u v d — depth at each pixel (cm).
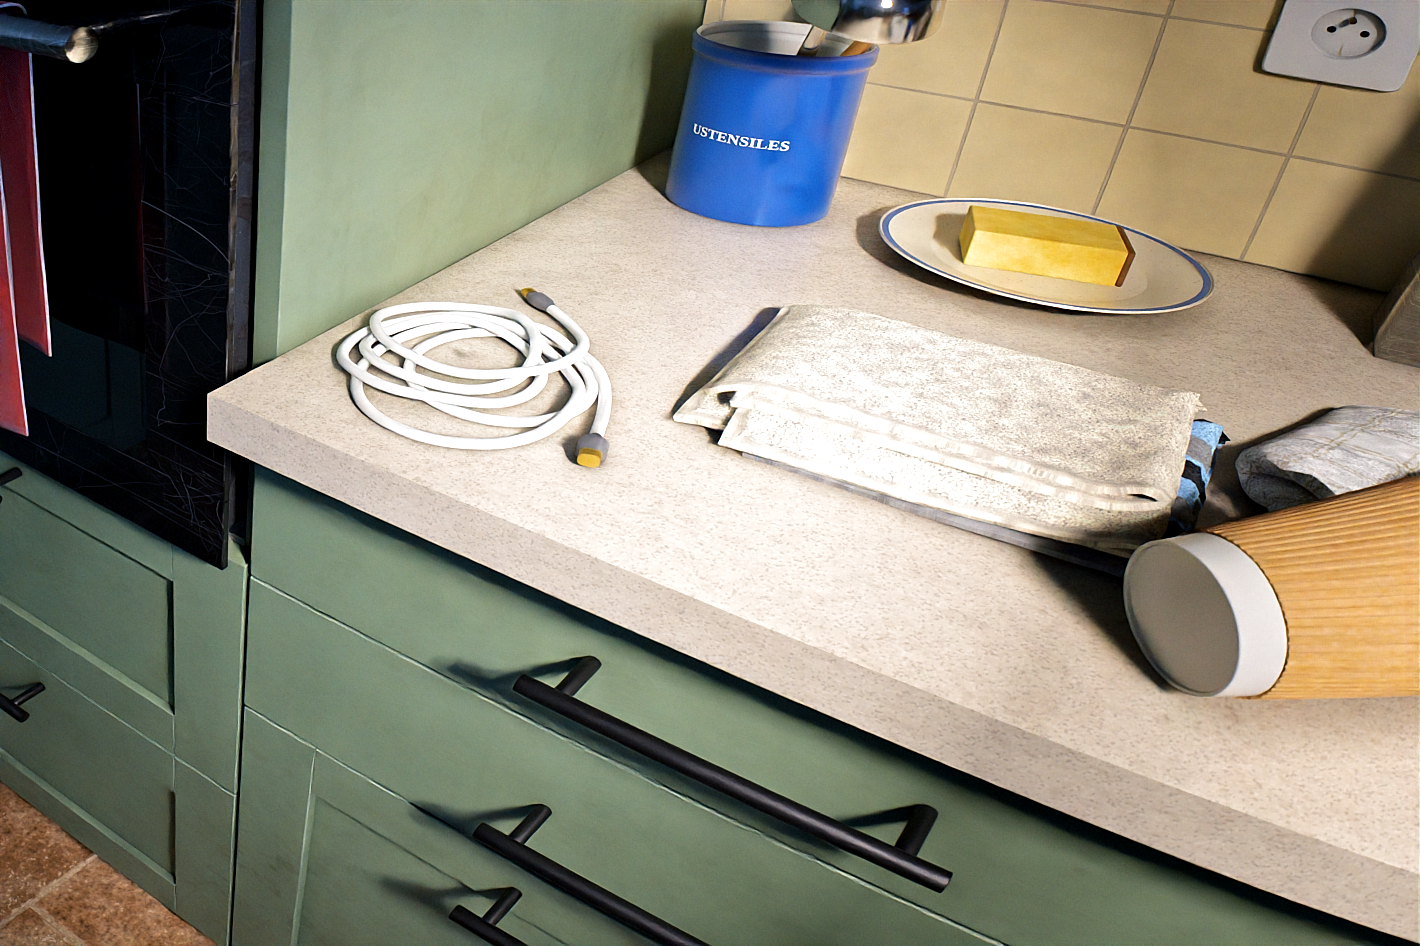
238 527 78.5
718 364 65.9
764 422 57.1
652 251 81.2
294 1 57.8
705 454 57.3
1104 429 53.0
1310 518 38.6
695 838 57.0
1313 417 57.3
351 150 66.1
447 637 64.2
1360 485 47.2
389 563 65.2
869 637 44.4
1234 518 49.8
